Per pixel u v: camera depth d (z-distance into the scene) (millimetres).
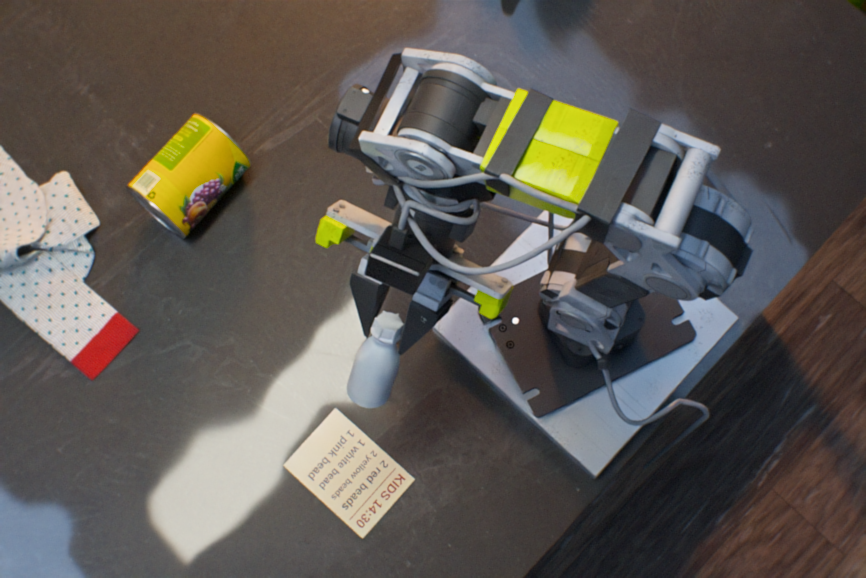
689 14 1297
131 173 1257
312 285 1222
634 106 1269
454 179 853
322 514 1161
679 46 1287
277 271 1227
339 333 1209
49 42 1298
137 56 1292
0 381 1200
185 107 1276
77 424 1188
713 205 845
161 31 1300
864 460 2015
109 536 1158
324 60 1288
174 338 1209
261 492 1168
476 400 1189
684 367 1180
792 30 1290
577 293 1006
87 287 1220
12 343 1210
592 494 1163
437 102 848
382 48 1291
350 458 1174
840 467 2013
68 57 1293
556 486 1165
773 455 2020
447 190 934
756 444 2025
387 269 902
